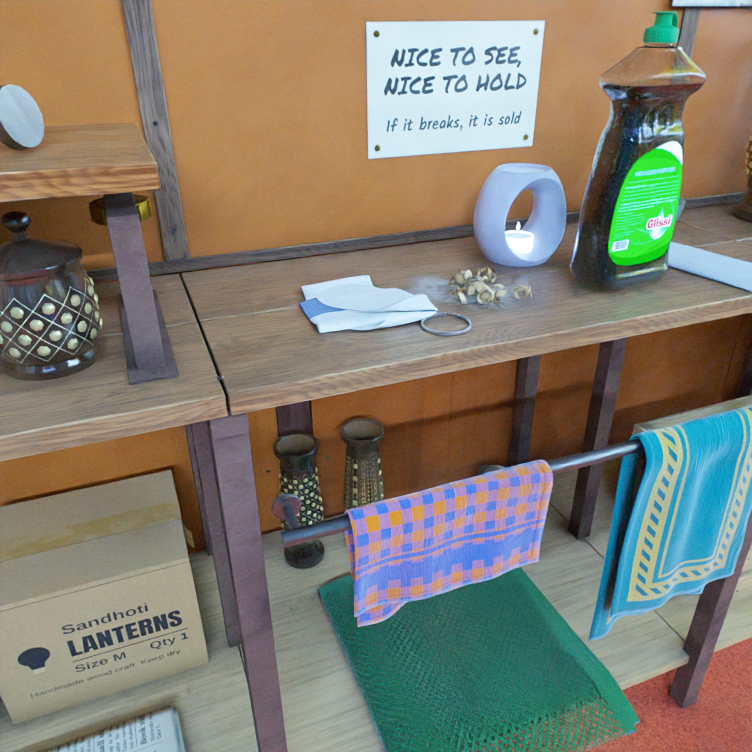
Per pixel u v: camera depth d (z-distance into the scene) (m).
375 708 1.010
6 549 1.003
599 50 0.869
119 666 1.032
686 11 0.886
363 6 0.738
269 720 0.753
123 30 0.665
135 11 0.659
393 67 0.779
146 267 0.526
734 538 0.835
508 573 1.276
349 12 0.736
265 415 1.293
